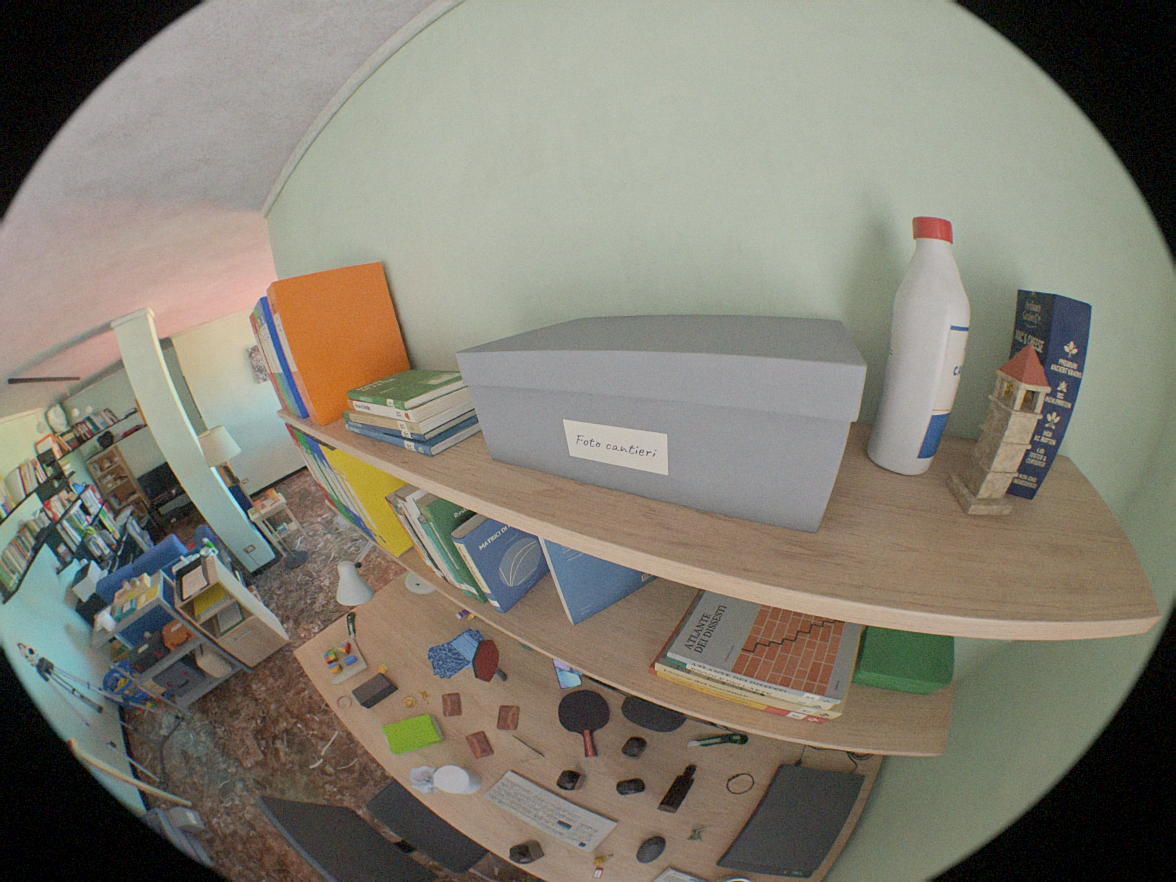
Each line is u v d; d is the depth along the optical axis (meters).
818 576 0.178
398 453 0.440
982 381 0.237
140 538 2.379
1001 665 0.245
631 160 0.335
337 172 0.621
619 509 0.279
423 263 0.623
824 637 0.341
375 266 0.635
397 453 0.441
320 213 0.752
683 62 0.213
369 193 0.600
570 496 0.305
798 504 0.210
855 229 0.254
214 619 1.335
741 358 0.186
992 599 0.106
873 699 0.287
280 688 1.263
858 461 0.282
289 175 0.751
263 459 3.841
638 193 0.359
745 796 0.436
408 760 0.612
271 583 2.198
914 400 0.215
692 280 0.390
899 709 0.249
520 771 0.608
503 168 0.423
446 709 0.815
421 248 0.604
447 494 0.353
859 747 0.222
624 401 0.251
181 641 0.984
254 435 3.697
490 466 0.376
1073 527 0.101
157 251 0.731
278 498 2.599
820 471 0.191
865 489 0.243
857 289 0.288
